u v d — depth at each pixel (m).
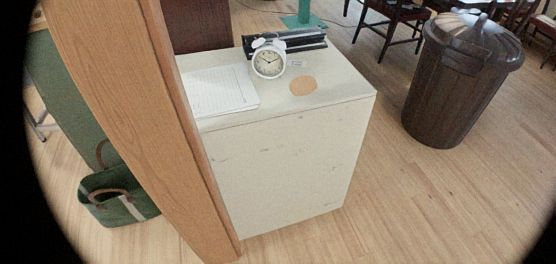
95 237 0.934
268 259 0.954
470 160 1.381
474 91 1.136
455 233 1.044
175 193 0.553
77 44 0.297
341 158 0.867
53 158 1.225
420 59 1.374
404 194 1.209
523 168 1.326
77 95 0.839
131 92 0.369
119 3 0.291
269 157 0.719
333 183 0.964
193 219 0.646
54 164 1.195
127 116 0.391
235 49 0.867
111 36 0.310
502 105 1.801
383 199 1.186
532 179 1.260
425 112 1.359
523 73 2.211
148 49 0.340
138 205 0.963
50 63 0.733
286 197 0.903
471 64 1.040
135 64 0.346
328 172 0.896
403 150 1.435
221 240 0.780
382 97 1.823
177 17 0.769
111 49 0.320
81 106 0.870
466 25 1.116
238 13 3.014
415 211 1.136
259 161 0.715
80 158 1.256
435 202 1.173
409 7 2.094
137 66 0.349
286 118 0.644
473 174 1.303
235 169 0.699
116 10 0.294
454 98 1.200
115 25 0.304
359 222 1.093
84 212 1.016
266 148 0.690
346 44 2.474
